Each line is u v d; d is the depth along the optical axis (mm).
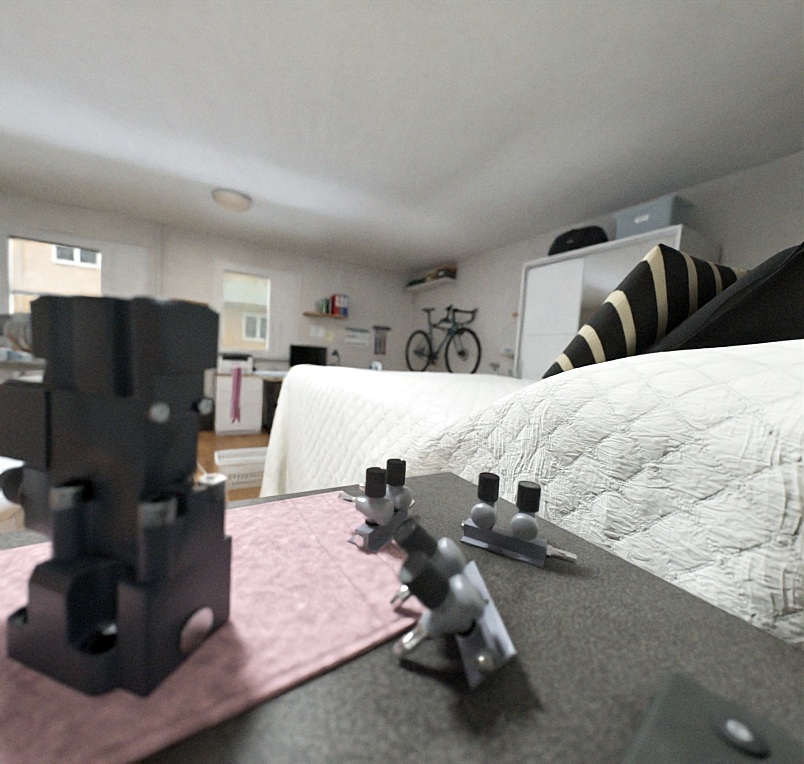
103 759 146
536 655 218
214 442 3928
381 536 335
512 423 513
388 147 2356
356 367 5577
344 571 283
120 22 1553
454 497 460
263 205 3445
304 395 1474
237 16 1489
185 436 202
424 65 1678
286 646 208
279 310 4931
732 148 2141
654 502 348
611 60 1586
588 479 407
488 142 2234
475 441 575
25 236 3624
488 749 163
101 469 188
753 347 397
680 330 647
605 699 191
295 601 246
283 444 1724
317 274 5126
